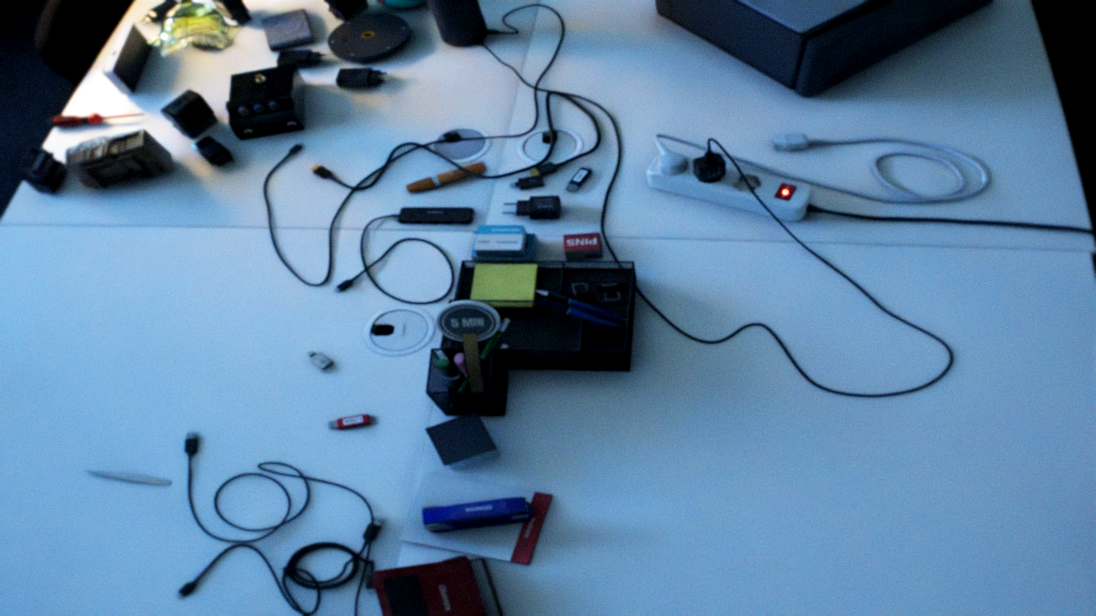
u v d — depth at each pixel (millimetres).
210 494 1194
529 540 1090
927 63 1462
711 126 1435
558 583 1063
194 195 1502
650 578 1054
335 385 1266
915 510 1060
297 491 1184
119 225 1486
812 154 1382
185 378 1299
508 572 1077
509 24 1646
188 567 1139
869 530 1054
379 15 1670
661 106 1470
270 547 1144
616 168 1404
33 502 1214
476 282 1253
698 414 1163
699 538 1074
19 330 1383
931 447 1101
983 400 1126
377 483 1178
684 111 1458
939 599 998
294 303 1350
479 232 1307
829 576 1030
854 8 1343
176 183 1523
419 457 1174
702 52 1529
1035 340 1162
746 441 1135
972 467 1080
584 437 1164
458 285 1246
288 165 1513
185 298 1379
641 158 1414
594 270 1263
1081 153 1369
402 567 1013
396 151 1501
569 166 1421
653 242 1316
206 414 1263
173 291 1389
